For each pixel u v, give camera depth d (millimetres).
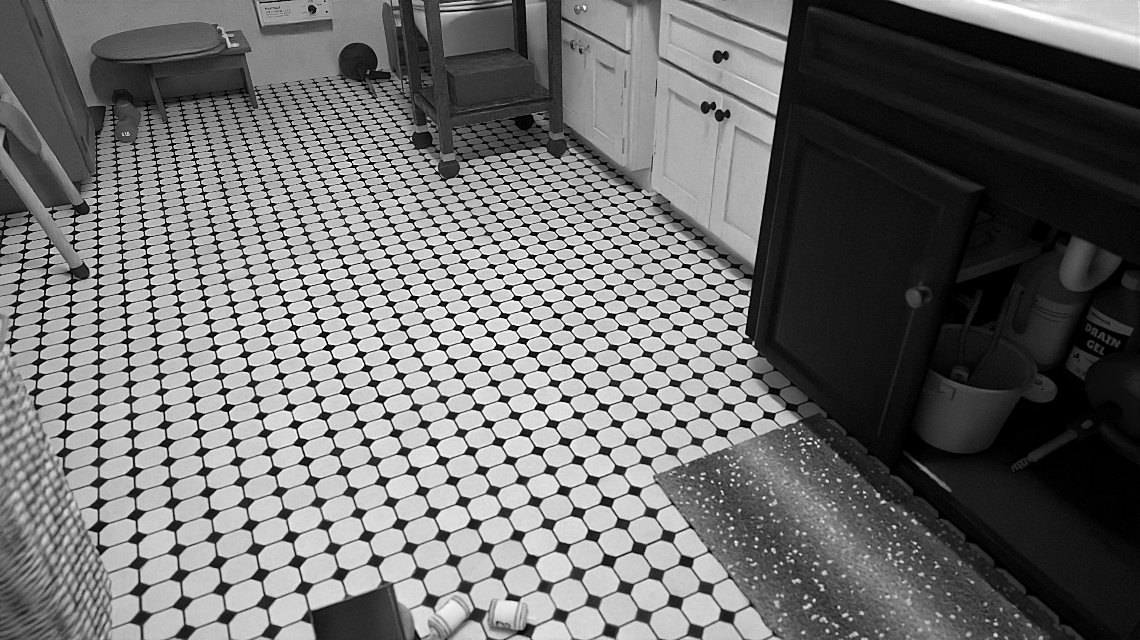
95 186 2614
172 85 3294
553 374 1801
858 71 1252
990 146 1070
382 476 1543
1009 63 1037
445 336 1923
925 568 1350
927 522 1431
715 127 1999
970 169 1129
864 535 1406
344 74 3458
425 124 2819
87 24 3066
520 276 2151
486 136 2972
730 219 2057
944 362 1502
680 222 2405
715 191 2072
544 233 2350
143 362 1843
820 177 1379
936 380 1362
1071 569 1224
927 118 1148
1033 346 1595
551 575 1352
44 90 2327
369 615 1037
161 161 2780
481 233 2351
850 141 1292
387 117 3134
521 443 1617
